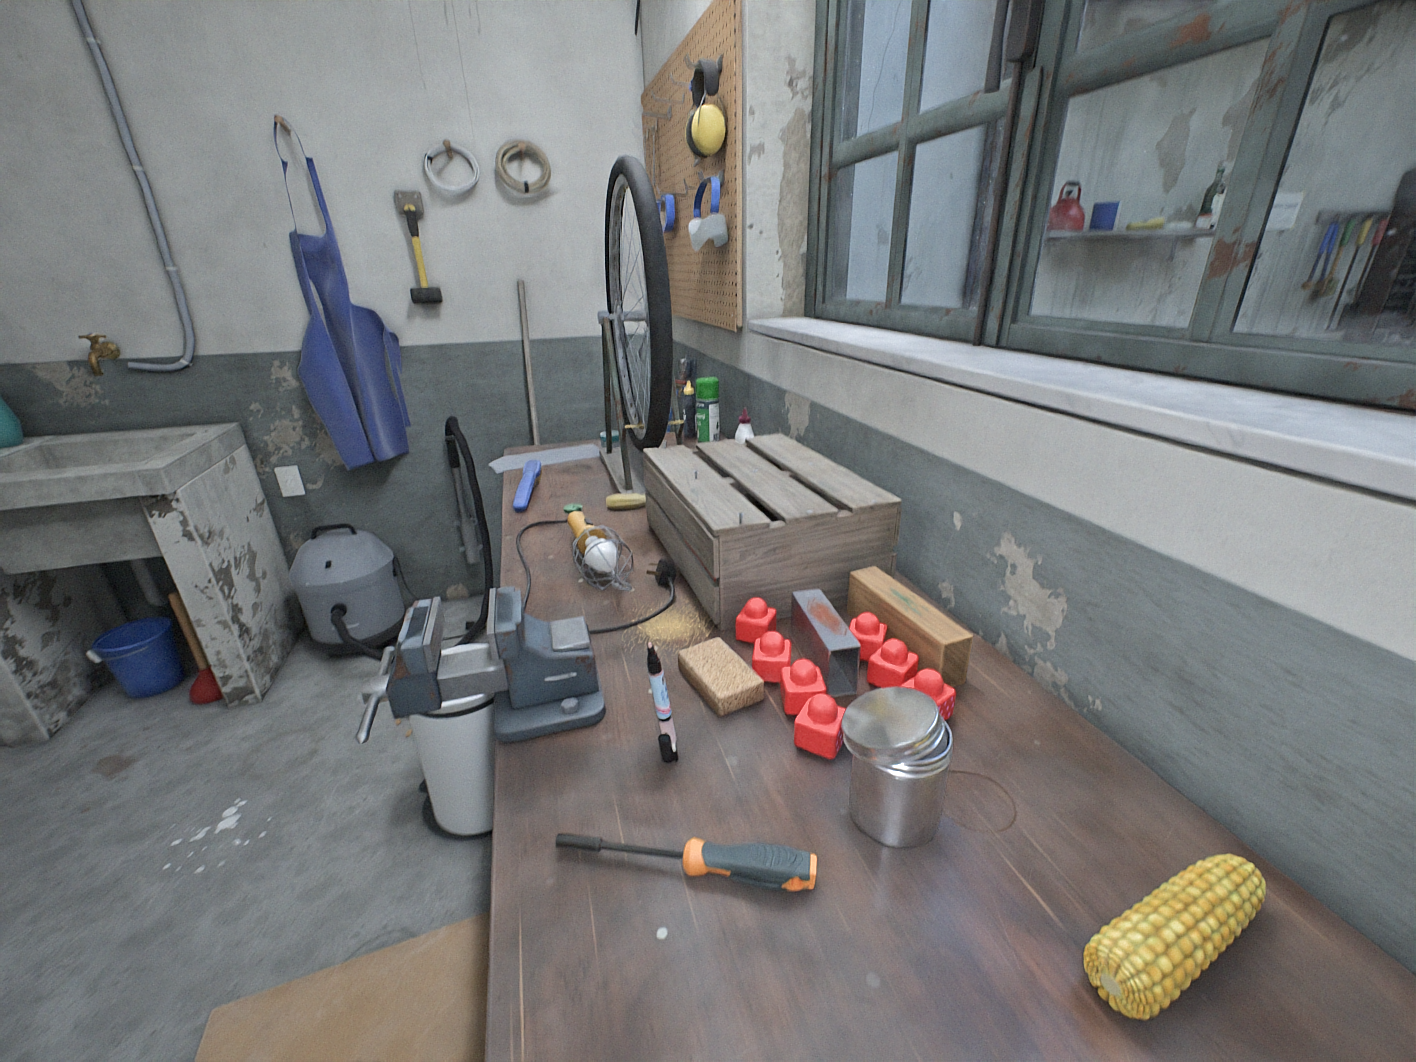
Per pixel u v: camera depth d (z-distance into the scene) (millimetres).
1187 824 566
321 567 2188
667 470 1047
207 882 1502
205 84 1896
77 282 1981
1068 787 607
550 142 2213
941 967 456
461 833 1590
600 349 2531
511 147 2150
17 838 1634
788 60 1368
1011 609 789
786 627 881
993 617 824
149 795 1756
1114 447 621
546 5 2066
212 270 2068
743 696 715
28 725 1933
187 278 2057
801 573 885
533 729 679
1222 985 443
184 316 2073
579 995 443
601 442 1779
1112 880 517
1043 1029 419
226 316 2125
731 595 859
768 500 905
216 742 1946
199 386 2176
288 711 2075
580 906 504
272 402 2259
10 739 1933
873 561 922
